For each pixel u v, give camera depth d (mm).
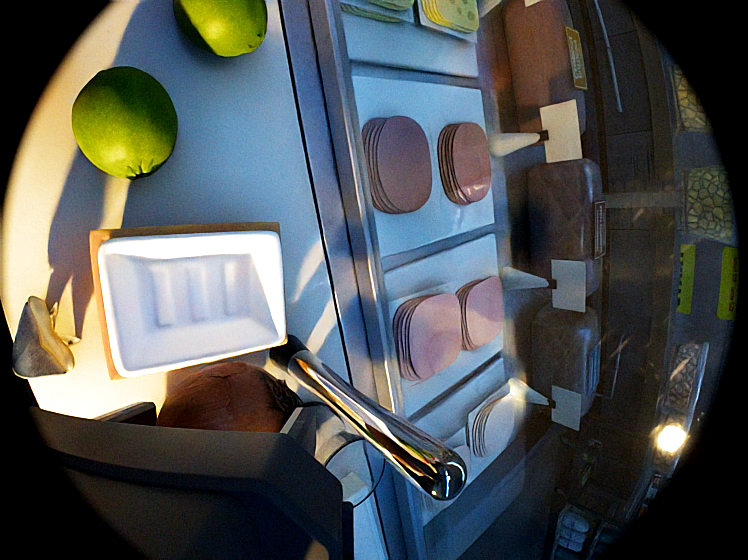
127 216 216
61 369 176
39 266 185
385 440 159
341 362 334
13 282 174
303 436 114
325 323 319
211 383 136
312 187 302
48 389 190
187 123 233
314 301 310
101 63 192
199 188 243
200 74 233
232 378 141
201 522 53
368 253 304
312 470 80
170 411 128
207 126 241
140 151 175
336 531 67
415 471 139
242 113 256
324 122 299
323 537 64
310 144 293
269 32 260
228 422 124
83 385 205
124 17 194
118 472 62
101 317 183
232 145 254
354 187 292
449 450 142
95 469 62
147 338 208
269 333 242
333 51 265
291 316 297
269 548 62
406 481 366
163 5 209
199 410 125
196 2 182
